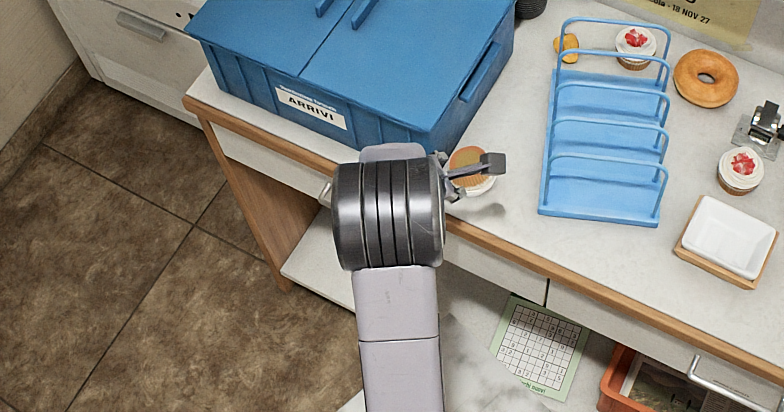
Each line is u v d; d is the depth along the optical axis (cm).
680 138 128.9
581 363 181.5
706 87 128.5
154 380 201.8
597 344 183.1
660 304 116.7
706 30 134.3
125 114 240.5
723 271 114.2
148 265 216.7
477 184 124.1
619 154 126.5
